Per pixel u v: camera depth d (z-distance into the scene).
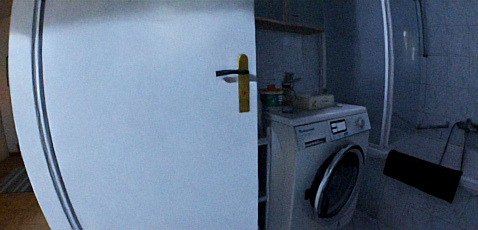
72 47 0.527
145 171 0.697
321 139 0.936
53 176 0.570
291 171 0.888
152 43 0.637
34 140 0.513
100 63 0.579
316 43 1.607
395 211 1.071
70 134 0.568
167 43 0.656
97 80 0.584
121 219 0.682
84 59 0.553
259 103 0.956
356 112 1.059
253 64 0.787
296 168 0.866
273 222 1.071
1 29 1.681
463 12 0.857
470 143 0.954
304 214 0.958
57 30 0.489
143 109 0.663
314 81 1.655
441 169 0.778
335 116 0.977
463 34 0.910
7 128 2.016
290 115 0.941
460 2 0.853
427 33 1.206
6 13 1.593
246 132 0.824
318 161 0.934
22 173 1.641
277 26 1.277
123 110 0.637
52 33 0.483
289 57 1.508
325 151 0.944
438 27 1.099
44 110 0.546
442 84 1.164
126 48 0.606
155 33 0.634
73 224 0.620
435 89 1.230
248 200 0.886
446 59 1.096
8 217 0.870
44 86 0.502
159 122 0.692
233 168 0.830
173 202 0.757
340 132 0.965
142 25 0.612
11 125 2.059
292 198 0.896
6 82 1.922
